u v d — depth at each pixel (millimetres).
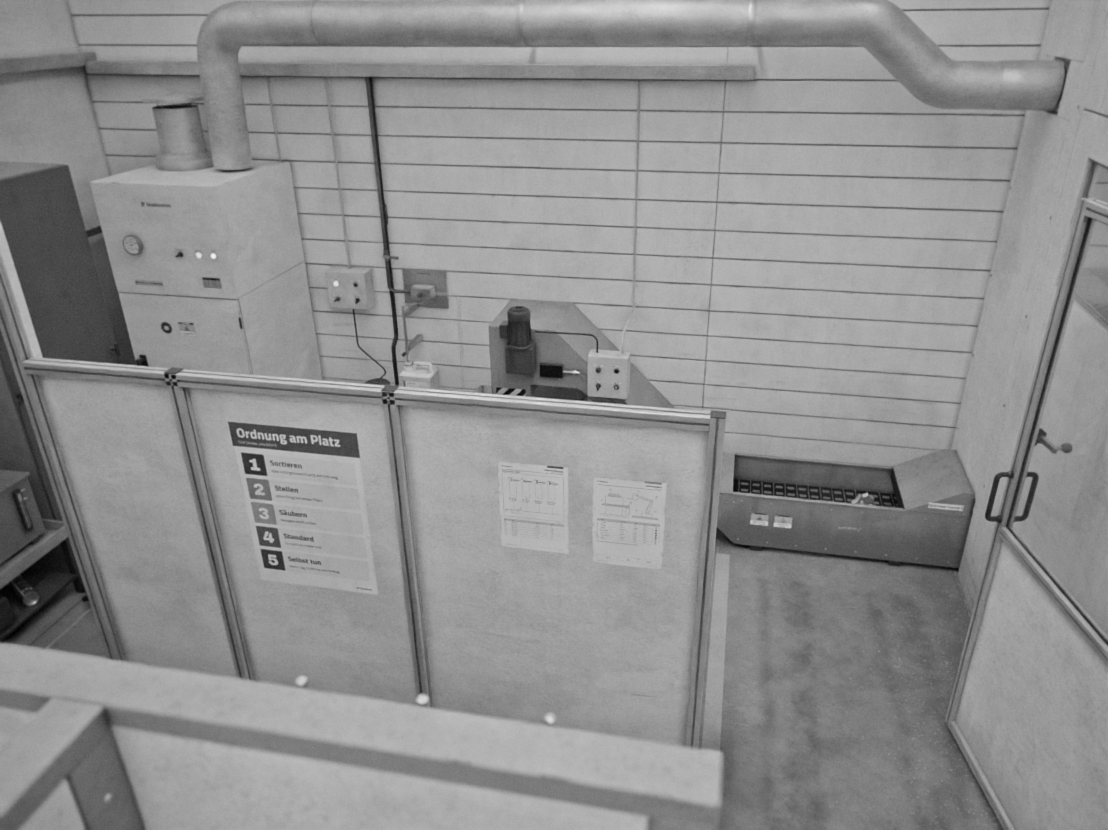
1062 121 3360
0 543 3784
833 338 4451
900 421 4576
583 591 2555
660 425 2212
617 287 4569
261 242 4405
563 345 4177
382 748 791
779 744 3304
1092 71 3109
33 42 4314
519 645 2703
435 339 4934
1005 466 3682
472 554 2580
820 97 3961
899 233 4154
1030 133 3726
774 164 4132
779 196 4193
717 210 4283
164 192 4050
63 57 4383
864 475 4639
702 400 4760
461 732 807
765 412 4725
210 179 4140
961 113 3873
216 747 839
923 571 4296
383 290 4864
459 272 4720
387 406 2360
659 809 748
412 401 2337
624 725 2763
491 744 793
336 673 2932
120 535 2851
